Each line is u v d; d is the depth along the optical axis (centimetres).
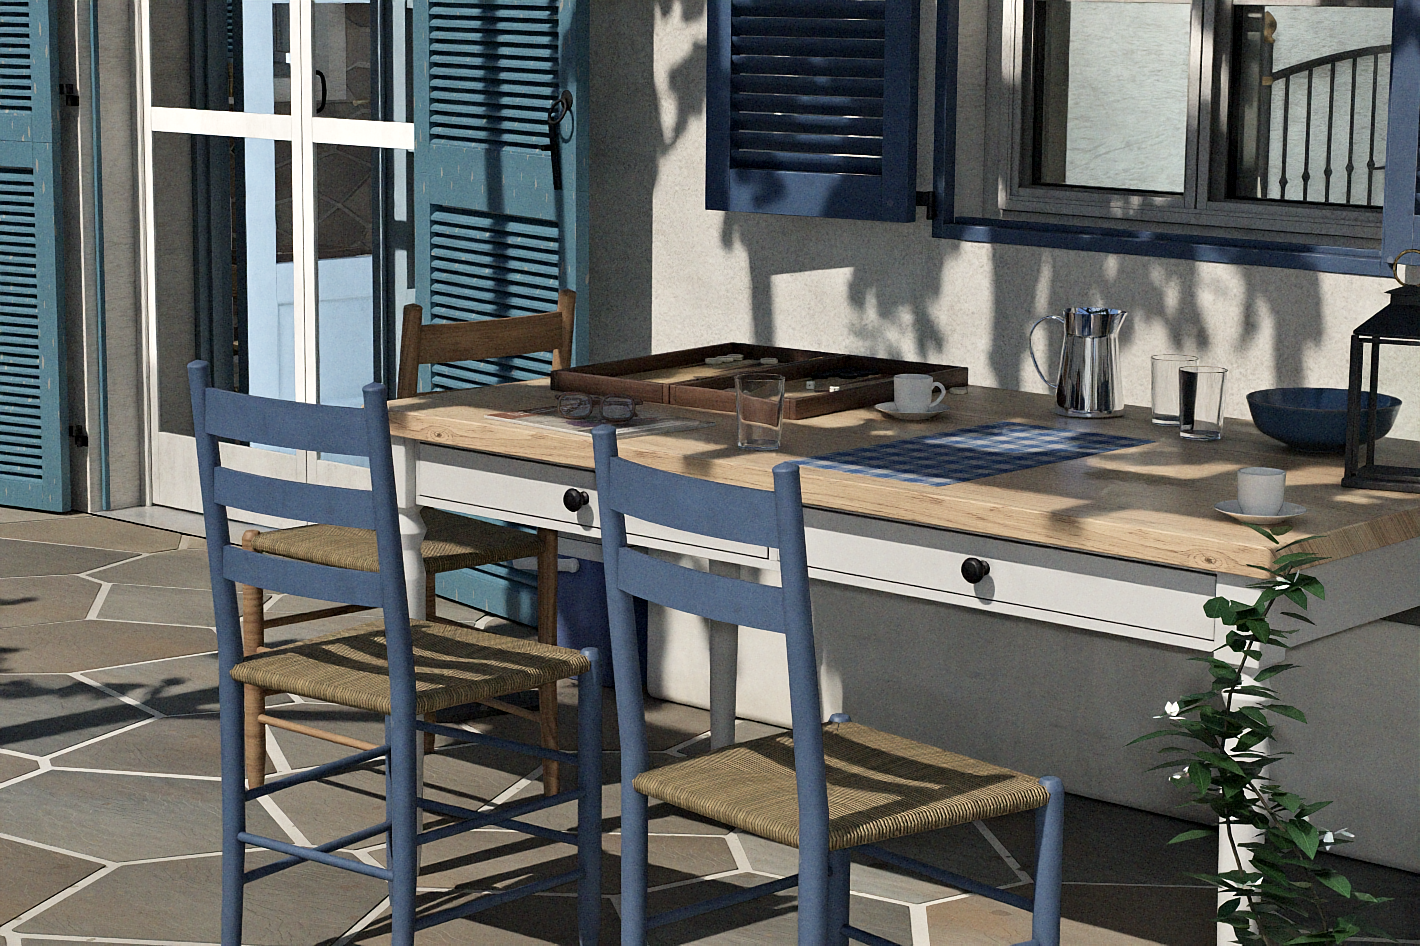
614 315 633.5
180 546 726.6
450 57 643.2
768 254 602.8
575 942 436.3
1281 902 202.1
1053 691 514.4
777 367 477.3
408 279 701.2
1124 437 429.7
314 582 397.1
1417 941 442.3
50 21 739.7
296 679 406.5
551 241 619.1
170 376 779.7
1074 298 554.5
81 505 767.5
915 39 565.6
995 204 583.5
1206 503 378.4
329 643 425.6
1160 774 501.7
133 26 754.6
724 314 612.7
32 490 764.5
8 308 760.4
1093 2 561.6
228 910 419.5
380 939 436.7
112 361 764.9
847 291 590.4
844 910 389.9
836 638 545.6
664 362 492.4
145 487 774.8
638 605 585.8
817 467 401.7
